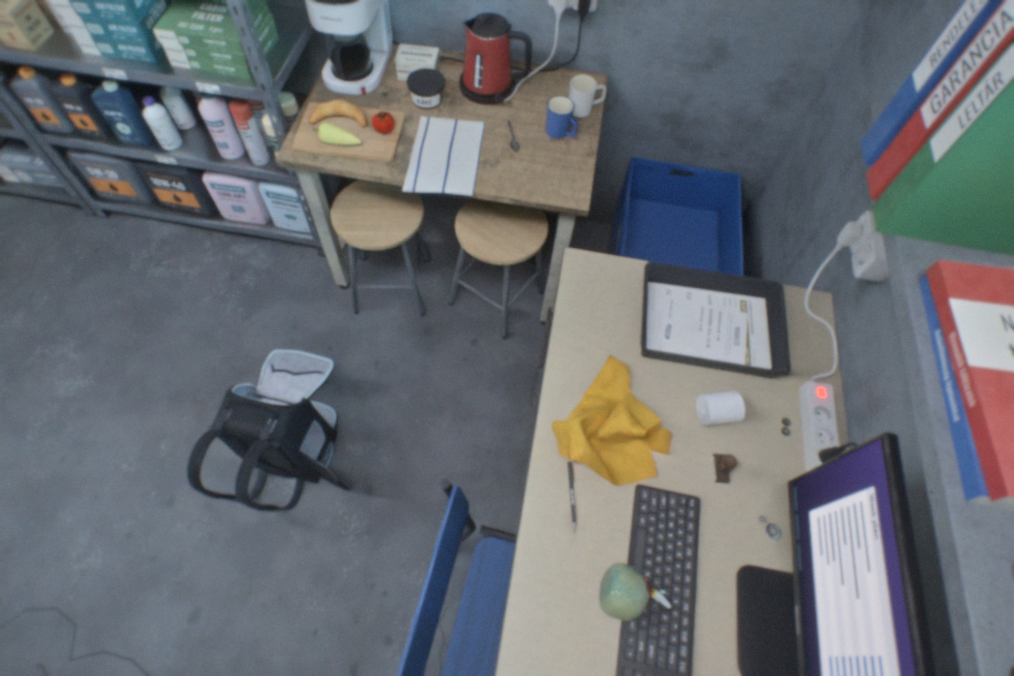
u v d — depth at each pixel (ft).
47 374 7.187
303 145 5.810
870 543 2.986
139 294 7.789
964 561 2.047
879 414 4.161
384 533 6.382
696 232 7.647
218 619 5.927
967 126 2.266
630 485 4.251
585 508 4.160
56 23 6.311
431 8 6.309
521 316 7.792
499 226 6.613
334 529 6.388
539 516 4.124
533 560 3.979
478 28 5.730
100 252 8.105
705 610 3.858
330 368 6.365
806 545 3.517
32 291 7.765
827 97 5.950
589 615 3.823
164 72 5.971
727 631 3.800
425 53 6.303
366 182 6.881
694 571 3.914
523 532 4.067
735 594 3.911
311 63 7.206
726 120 6.788
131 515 6.399
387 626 5.940
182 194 7.743
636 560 3.937
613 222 8.101
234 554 6.233
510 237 6.540
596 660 3.697
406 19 6.472
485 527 5.065
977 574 2.027
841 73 5.729
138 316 7.624
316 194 6.330
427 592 3.796
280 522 6.408
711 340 4.850
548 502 4.174
